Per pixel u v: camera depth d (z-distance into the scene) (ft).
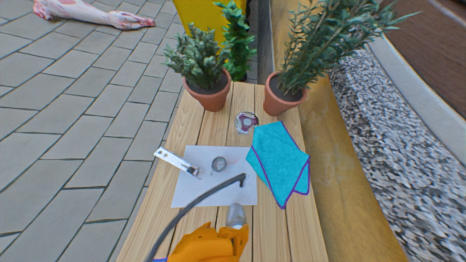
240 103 1.429
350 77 0.838
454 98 0.660
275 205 1.014
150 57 4.973
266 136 1.222
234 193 1.011
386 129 0.672
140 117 3.830
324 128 1.158
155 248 0.234
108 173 3.113
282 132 1.314
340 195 0.943
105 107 3.835
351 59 0.931
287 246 0.914
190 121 1.247
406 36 0.843
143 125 3.731
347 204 0.889
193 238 0.387
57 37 4.726
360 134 0.728
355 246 0.839
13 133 3.318
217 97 0.969
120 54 4.820
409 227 0.547
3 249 2.578
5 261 2.528
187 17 3.032
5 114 3.482
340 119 0.997
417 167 0.593
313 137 1.301
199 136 1.193
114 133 3.534
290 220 0.985
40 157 3.148
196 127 1.226
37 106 3.637
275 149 1.191
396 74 0.847
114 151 3.335
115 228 2.723
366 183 0.784
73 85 4.022
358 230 0.821
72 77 4.136
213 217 0.930
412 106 0.764
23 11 4.977
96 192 2.942
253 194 1.026
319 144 1.203
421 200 0.529
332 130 1.064
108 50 4.819
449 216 0.518
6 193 2.866
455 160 0.632
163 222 0.884
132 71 4.555
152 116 3.893
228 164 1.106
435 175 0.586
